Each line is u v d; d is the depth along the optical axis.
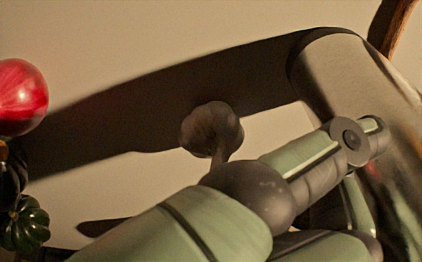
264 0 0.156
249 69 0.204
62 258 2.650
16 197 0.200
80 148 0.265
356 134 0.067
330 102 0.138
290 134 0.273
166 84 0.210
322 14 0.165
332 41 0.156
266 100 0.232
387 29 0.172
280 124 0.259
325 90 0.144
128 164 0.295
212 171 0.054
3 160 0.178
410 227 0.076
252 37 0.180
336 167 0.060
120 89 0.209
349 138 0.065
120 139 0.259
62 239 0.542
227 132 0.207
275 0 0.156
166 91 0.216
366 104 0.117
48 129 0.237
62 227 0.468
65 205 0.379
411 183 0.084
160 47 0.182
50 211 0.401
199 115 0.203
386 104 0.109
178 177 0.324
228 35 0.178
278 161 0.055
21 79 0.145
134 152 0.277
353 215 0.056
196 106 0.232
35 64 0.176
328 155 0.059
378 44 0.185
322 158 0.058
